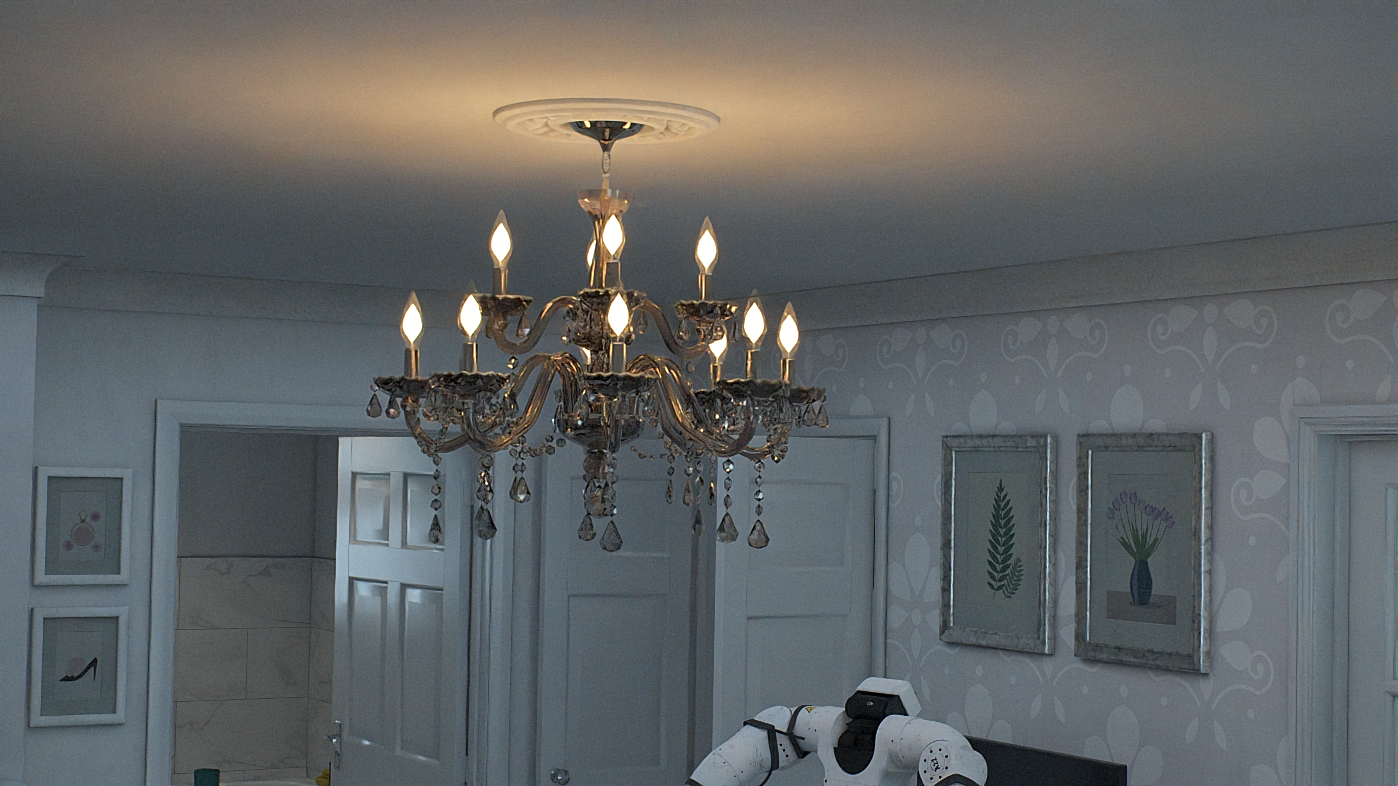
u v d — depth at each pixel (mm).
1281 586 4527
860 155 3479
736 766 4450
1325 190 3782
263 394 6041
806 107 3038
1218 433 4701
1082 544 5038
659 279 5745
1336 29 2455
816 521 5680
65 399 5764
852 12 2415
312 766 9303
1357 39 2507
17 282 5400
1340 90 2830
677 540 6592
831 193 3948
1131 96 2903
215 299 5962
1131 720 4907
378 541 6989
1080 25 2460
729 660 5498
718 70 2775
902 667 5667
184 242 5033
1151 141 3280
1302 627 4454
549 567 6362
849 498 5750
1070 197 3940
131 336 5857
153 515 5864
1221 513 4685
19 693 5394
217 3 2432
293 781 9197
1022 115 3070
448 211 4334
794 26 2495
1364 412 4327
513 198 4109
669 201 4108
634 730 6504
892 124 3169
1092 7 2366
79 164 3758
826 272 5461
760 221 4401
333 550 9207
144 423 5870
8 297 5401
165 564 5873
